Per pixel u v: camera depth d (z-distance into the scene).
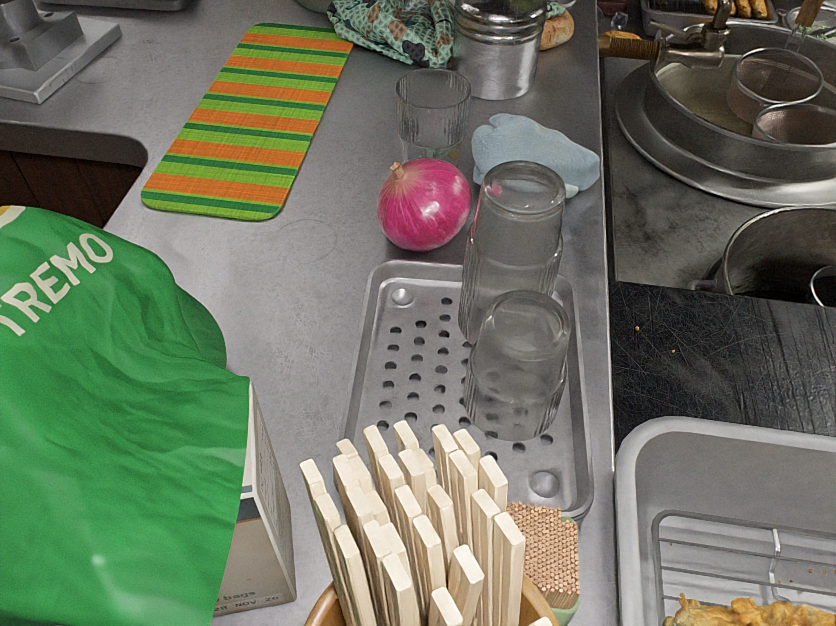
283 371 0.489
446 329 0.507
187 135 0.670
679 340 0.564
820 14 1.468
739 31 1.264
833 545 0.449
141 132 0.678
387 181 0.549
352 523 0.214
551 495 0.422
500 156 0.589
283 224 0.592
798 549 0.448
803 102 1.168
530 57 0.702
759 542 0.451
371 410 0.460
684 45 0.936
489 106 0.719
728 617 0.366
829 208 0.930
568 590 0.325
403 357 0.490
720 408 0.521
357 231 0.587
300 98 0.716
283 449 0.447
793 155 1.017
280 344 0.505
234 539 0.306
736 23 1.254
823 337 0.569
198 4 0.861
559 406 0.464
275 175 0.631
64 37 0.750
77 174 0.915
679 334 0.569
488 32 0.670
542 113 0.712
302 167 0.645
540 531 0.345
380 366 0.484
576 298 0.509
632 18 1.556
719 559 0.443
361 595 0.205
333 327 0.516
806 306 0.592
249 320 0.520
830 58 1.215
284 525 0.370
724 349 0.559
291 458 0.443
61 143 0.698
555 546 0.340
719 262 0.969
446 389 0.472
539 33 0.692
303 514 0.418
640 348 0.558
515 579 0.203
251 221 0.594
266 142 0.664
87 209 0.964
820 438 0.414
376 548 0.191
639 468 0.425
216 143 0.662
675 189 1.072
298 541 0.407
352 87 0.739
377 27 0.756
